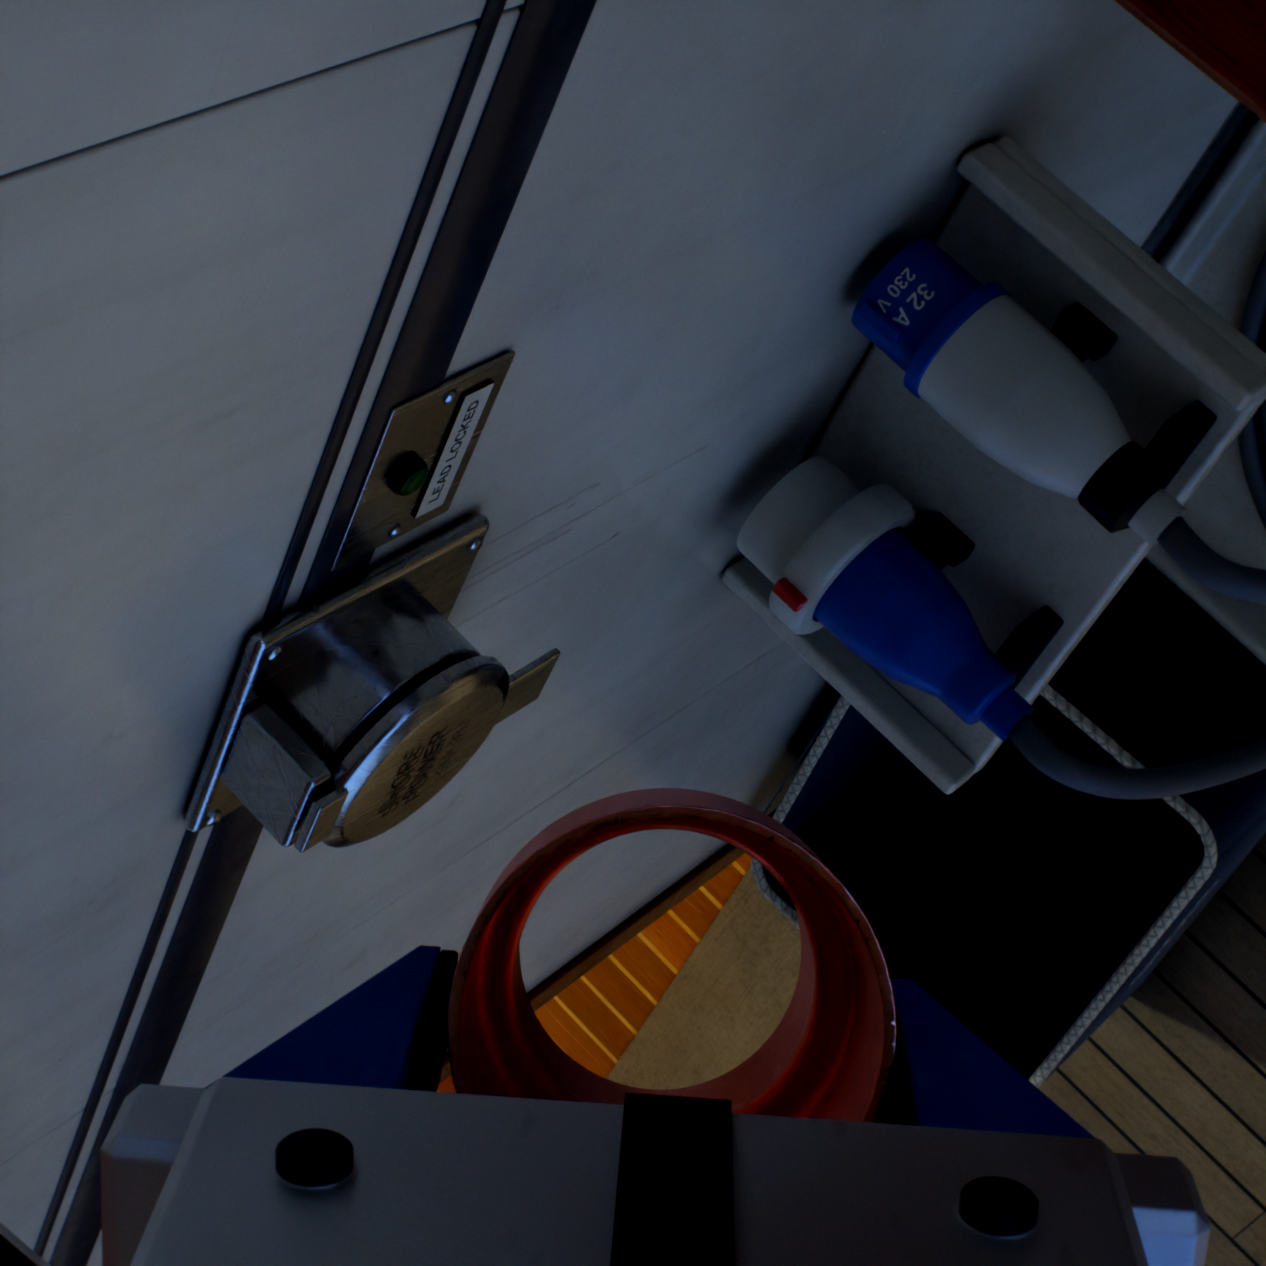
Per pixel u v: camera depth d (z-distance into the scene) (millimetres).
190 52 568
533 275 805
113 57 547
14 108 534
